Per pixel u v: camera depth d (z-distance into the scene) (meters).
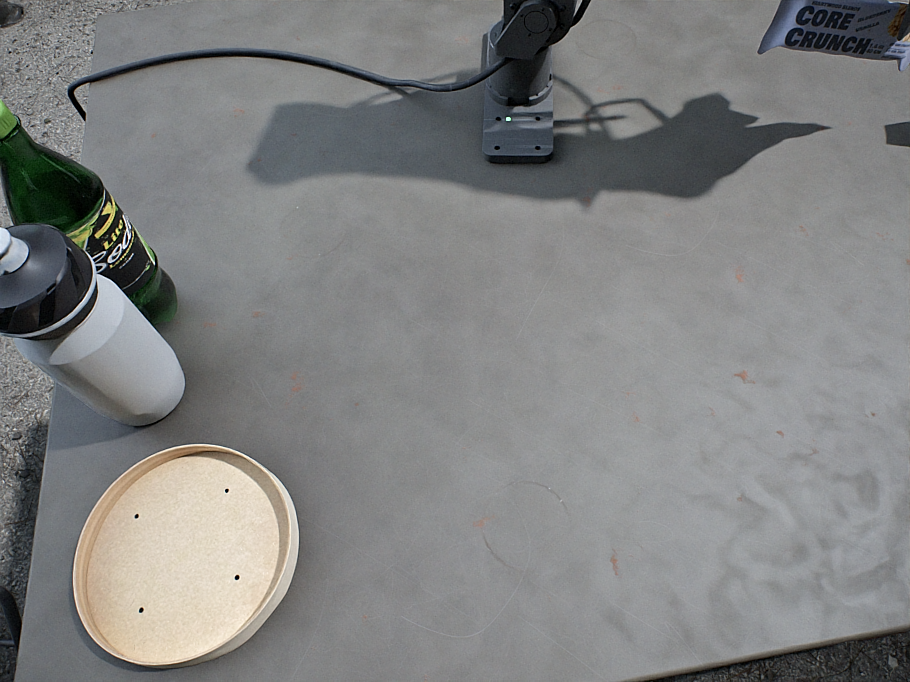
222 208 0.671
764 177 0.656
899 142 0.668
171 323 0.609
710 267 0.609
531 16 0.603
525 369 0.569
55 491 0.538
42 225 0.431
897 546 0.487
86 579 0.499
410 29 0.789
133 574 0.498
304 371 0.578
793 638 0.462
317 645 0.474
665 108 0.707
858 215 0.628
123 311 0.470
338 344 0.590
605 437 0.536
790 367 0.558
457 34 0.780
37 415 1.634
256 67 0.770
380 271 0.625
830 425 0.532
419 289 0.613
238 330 0.602
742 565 0.485
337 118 0.724
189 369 0.585
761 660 1.305
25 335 0.420
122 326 0.469
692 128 0.692
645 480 0.518
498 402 0.556
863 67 0.720
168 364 0.533
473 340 0.585
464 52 0.765
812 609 0.470
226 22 0.810
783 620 0.467
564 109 0.714
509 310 0.598
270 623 0.482
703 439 0.532
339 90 0.745
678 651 0.461
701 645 0.462
